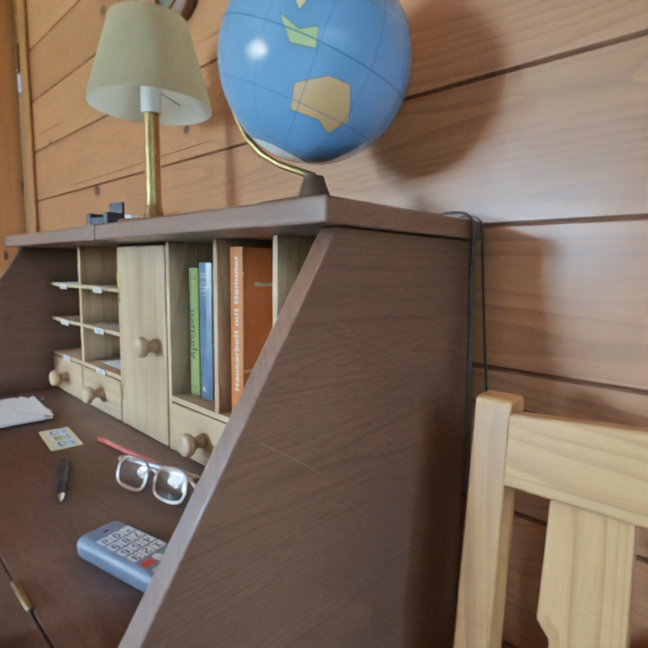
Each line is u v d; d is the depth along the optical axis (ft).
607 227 1.605
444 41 1.962
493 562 1.401
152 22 2.489
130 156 3.975
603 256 1.619
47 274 3.494
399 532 1.669
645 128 1.512
